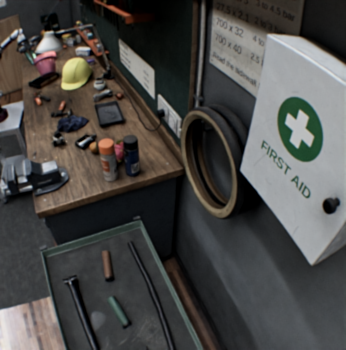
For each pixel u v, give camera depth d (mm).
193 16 835
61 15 3306
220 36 778
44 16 2878
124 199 1442
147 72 1424
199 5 804
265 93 523
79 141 1534
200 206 1397
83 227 1483
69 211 1361
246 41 679
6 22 3014
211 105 916
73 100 1838
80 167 1416
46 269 1144
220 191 1153
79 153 1484
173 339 979
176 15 927
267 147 580
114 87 1923
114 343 975
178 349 953
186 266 1917
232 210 889
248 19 625
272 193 612
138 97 1690
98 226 1521
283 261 859
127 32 1493
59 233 1448
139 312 1050
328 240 471
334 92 355
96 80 1856
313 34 456
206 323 1778
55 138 1503
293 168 520
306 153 472
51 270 1169
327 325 682
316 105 406
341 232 454
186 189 1506
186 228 1691
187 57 986
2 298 1900
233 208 880
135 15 1061
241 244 1108
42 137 1593
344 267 591
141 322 1025
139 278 1140
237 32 695
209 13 778
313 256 525
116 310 1026
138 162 1310
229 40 747
